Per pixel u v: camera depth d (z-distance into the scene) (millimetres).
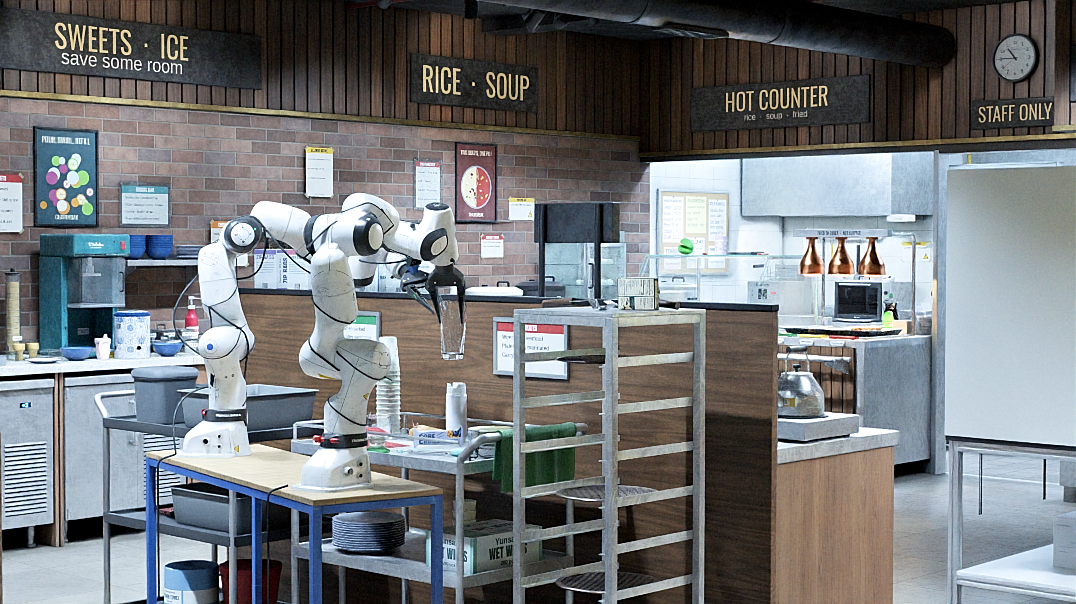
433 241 4777
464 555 5038
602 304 5357
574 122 12172
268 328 6517
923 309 13233
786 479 5000
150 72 9549
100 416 8550
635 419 5282
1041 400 6340
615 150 12538
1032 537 8725
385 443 5465
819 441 5145
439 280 4959
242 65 10010
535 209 5587
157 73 9583
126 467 8668
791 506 5023
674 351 5171
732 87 12099
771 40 9584
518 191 11798
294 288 6555
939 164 11041
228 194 10009
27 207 9058
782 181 13354
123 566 7897
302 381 6385
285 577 6481
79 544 8471
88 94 9294
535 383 5569
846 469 5233
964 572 6588
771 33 9504
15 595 7244
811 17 9715
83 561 8020
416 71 11019
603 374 4989
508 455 4935
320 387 6314
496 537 5085
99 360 8633
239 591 5895
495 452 4938
